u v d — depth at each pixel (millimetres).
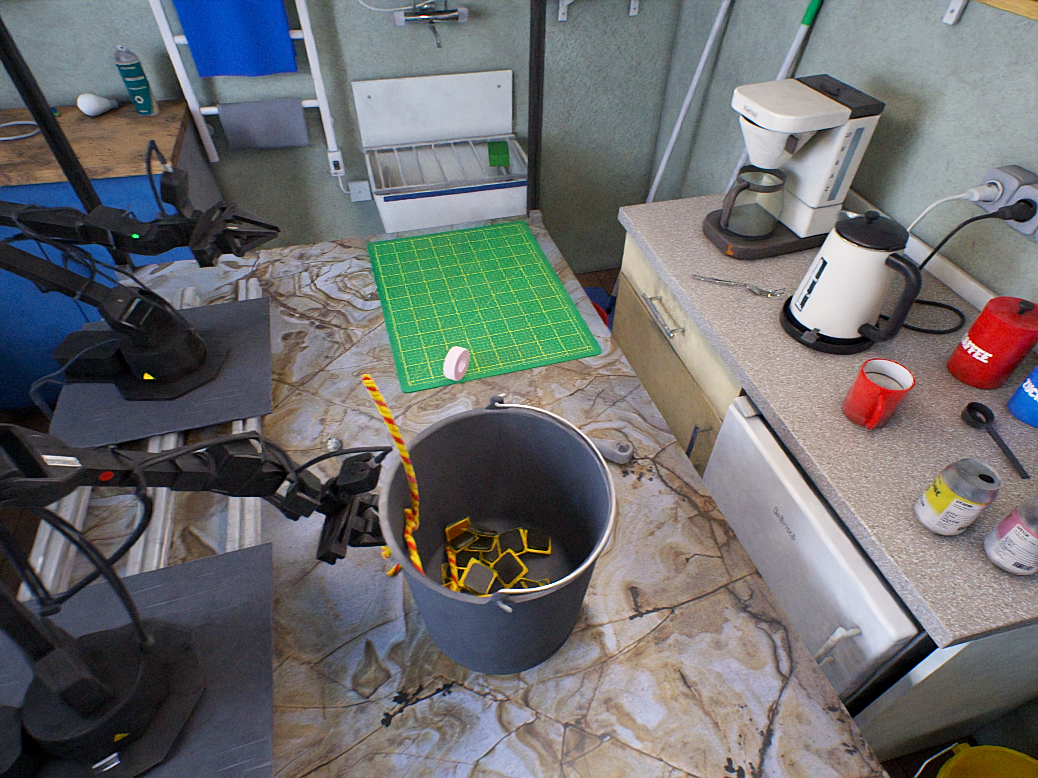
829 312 1145
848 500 944
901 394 987
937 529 889
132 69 1808
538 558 989
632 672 874
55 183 1691
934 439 1033
